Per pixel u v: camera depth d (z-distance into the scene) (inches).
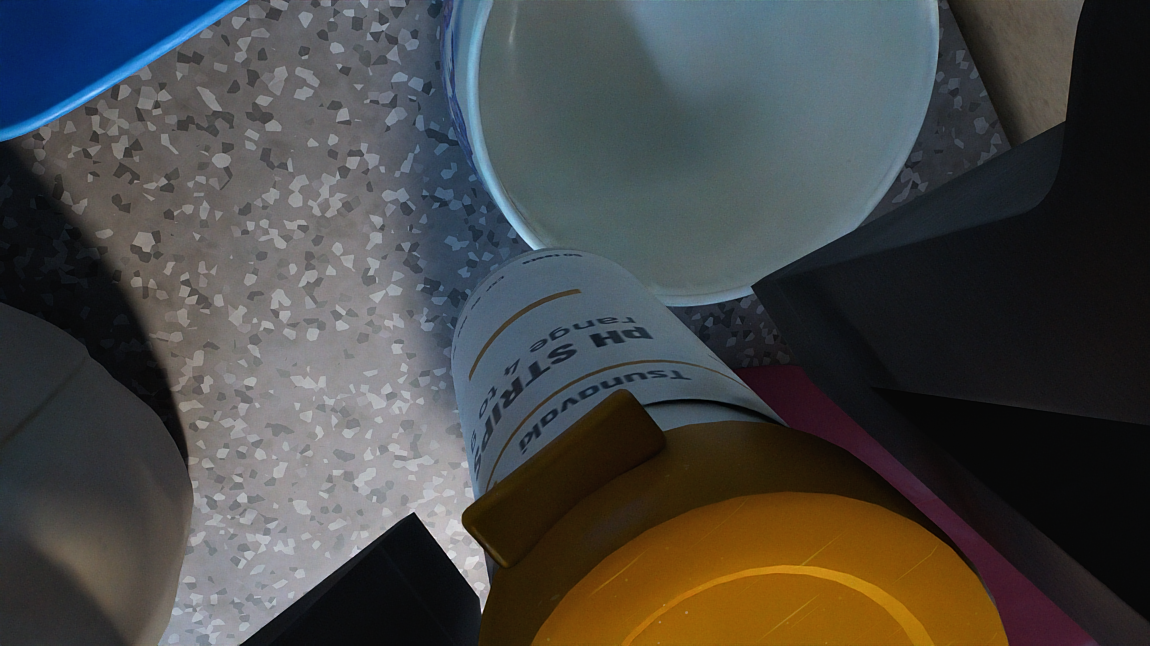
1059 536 2.43
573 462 2.81
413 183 8.71
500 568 3.01
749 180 8.59
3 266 8.31
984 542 6.04
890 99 7.56
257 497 9.63
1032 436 2.66
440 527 10.18
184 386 9.04
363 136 8.46
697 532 2.55
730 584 2.65
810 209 7.94
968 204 2.07
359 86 8.30
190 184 8.34
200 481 9.44
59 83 6.54
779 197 8.32
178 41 6.20
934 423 2.84
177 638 10.09
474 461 4.32
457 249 9.03
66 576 6.92
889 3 7.45
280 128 8.31
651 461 2.83
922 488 7.20
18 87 6.76
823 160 8.16
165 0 6.89
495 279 5.77
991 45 13.87
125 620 7.33
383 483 9.84
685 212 8.61
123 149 8.13
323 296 8.96
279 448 9.47
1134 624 2.28
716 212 8.54
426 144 8.60
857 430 8.27
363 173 8.59
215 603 10.01
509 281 5.55
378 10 8.09
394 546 3.53
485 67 8.01
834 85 8.25
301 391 9.28
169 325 8.79
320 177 8.53
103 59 6.52
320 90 8.25
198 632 10.11
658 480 2.72
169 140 8.17
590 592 2.56
